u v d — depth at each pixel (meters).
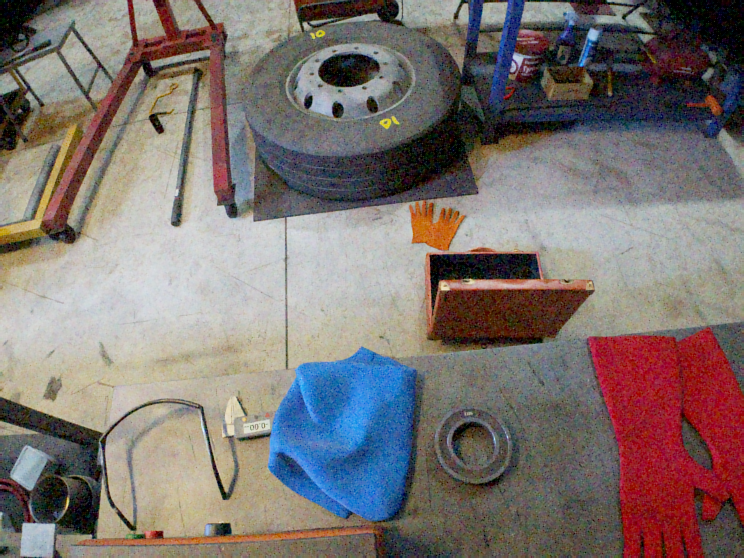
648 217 1.737
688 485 0.486
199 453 0.557
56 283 1.813
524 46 1.781
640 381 0.544
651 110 1.798
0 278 1.859
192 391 0.594
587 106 1.821
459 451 0.536
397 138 1.591
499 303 1.217
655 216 1.737
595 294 1.603
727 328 0.575
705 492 0.479
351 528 0.395
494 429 0.524
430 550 0.491
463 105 2.088
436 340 1.570
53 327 1.717
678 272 1.618
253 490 0.533
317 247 1.781
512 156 1.922
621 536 0.478
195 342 1.636
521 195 1.823
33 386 1.608
